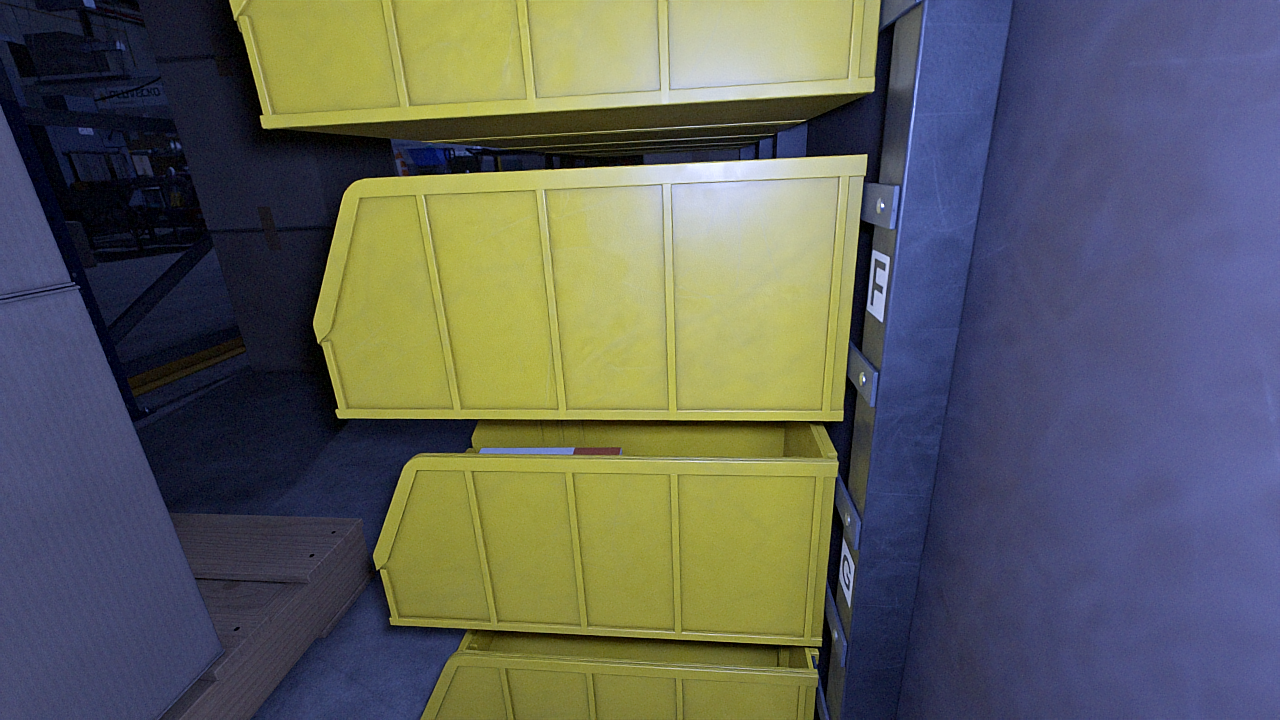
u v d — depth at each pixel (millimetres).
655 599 447
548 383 389
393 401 407
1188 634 158
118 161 6619
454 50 320
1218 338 149
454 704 515
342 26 322
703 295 355
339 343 395
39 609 482
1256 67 138
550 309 365
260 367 2035
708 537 420
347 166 1897
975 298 280
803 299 349
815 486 391
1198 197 155
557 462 406
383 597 917
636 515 420
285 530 899
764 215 334
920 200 274
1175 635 163
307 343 1981
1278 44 133
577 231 349
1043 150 224
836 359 361
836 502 397
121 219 8422
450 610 474
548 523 431
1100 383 193
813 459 389
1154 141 170
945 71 254
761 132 667
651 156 1505
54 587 493
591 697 488
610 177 332
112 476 542
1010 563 250
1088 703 200
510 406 398
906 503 334
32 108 1447
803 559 418
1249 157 140
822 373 365
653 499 413
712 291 354
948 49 251
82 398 516
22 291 471
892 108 286
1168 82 164
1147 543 173
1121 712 184
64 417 501
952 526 307
